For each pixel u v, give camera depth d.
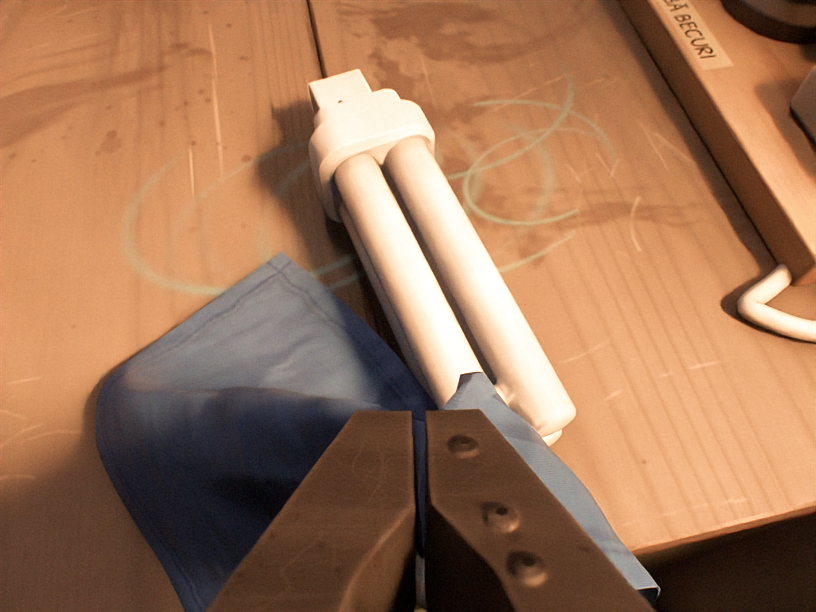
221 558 0.158
